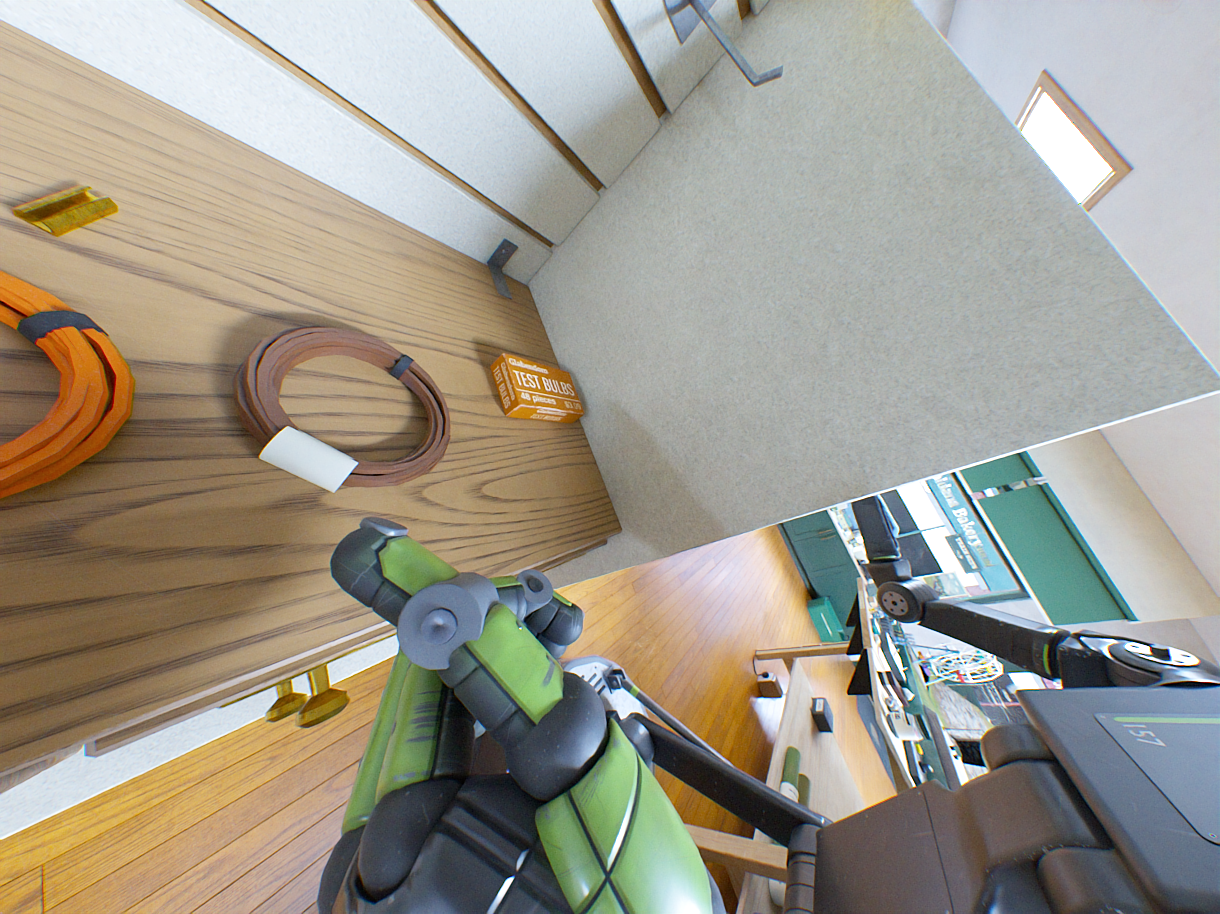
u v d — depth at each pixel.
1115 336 0.168
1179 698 0.410
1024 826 0.401
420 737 0.066
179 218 0.172
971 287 0.195
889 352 0.218
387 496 0.192
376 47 0.200
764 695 2.159
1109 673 0.504
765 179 0.254
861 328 0.225
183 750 0.252
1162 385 0.161
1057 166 1.962
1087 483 2.772
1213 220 1.461
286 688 0.261
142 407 0.136
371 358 0.211
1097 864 0.339
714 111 0.272
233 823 0.577
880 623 1.715
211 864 0.547
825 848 0.608
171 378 0.146
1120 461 2.672
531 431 0.305
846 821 0.613
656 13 0.230
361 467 0.174
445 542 0.206
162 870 0.516
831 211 0.231
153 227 0.162
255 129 0.214
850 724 3.242
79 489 0.118
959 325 0.199
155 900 0.503
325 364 0.196
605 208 0.338
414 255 0.285
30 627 0.102
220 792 0.580
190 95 0.193
